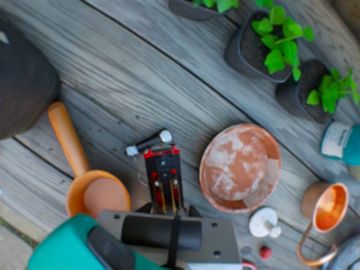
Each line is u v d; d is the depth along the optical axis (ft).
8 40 0.490
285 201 1.405
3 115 0.595
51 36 0.998
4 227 3.514
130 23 1.080
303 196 1.438
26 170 1.043
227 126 1.253
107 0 1.037
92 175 1.011
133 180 1.175
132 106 1.133
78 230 0.365
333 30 1.093
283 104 1.253
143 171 1.181
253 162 1.288
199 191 1.260
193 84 1.187
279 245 1.446
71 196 0.964
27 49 0.652
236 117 1.259
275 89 1.295
